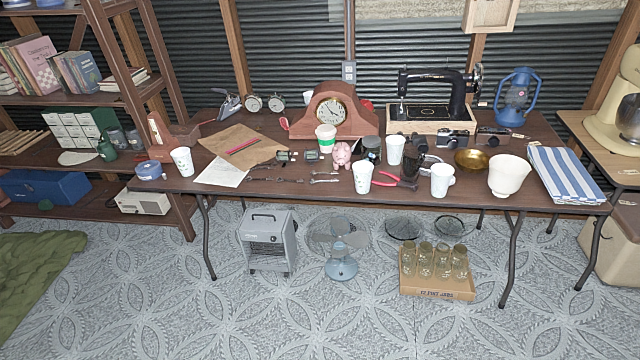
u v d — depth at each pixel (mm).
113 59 1501
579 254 1928
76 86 1734
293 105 2065
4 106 2418
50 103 1699
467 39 1703
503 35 1673
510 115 1618
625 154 1375
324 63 1883
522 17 1610
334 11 1717
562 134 1918
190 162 1455
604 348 1523
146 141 1748
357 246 1774
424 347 1571
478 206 1223
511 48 1701
